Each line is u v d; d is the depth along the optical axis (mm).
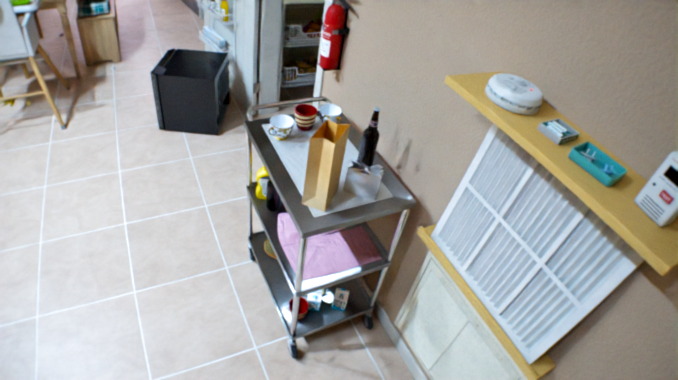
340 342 1804
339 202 1282
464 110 1146
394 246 1490
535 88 838
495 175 1042
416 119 1362
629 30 678
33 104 2807
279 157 1408
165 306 1793
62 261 1860
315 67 3372
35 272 1781
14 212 2025
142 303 1781
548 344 930
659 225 597
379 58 1484
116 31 3342
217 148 2724
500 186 1041
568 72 820
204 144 2737
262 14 2572
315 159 1134
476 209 1118
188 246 2077
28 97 2867
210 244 2111
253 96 2959
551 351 1005
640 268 748
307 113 1568
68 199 2169
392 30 1372
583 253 841
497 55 990
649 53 655
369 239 1649
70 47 2957
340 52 1738
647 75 667
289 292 1804
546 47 855
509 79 849
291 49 3312
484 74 945
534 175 948
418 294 1554
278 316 1858
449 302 1379
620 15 686
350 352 1773
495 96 823
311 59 3339
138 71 3378
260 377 1622
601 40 734
